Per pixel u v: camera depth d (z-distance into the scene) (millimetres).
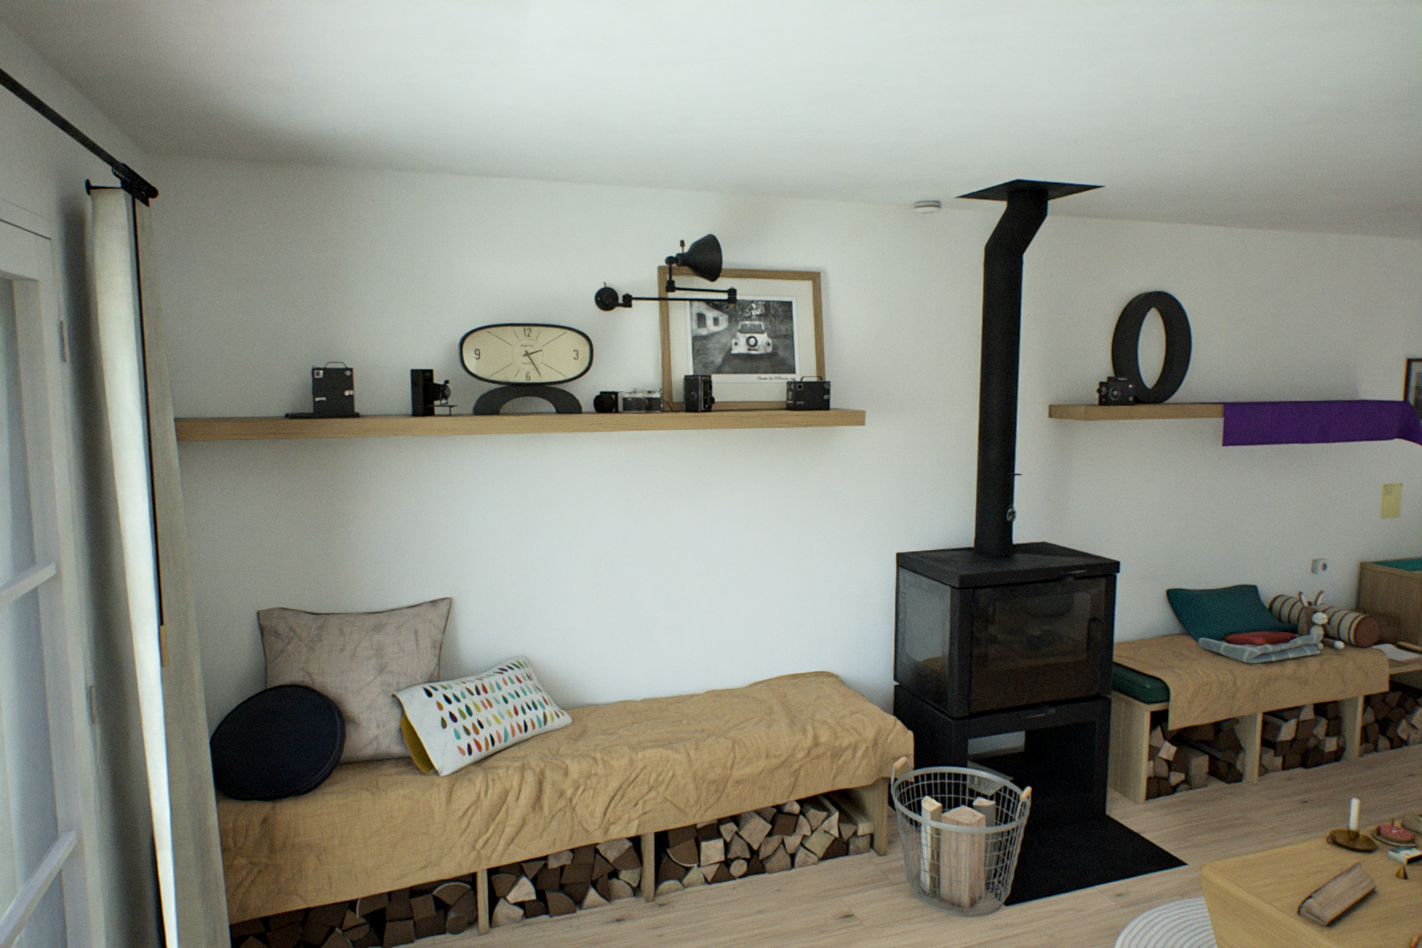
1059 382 4186
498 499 3402
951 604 3461
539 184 3332
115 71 2105
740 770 3187
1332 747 4290
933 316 3932
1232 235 4432
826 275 3746
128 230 2162
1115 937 2991
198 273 3003
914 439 3964
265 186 3041
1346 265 4702
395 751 3021
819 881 3316
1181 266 4348
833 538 3884
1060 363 4176
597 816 3037
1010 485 3723
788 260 3684
